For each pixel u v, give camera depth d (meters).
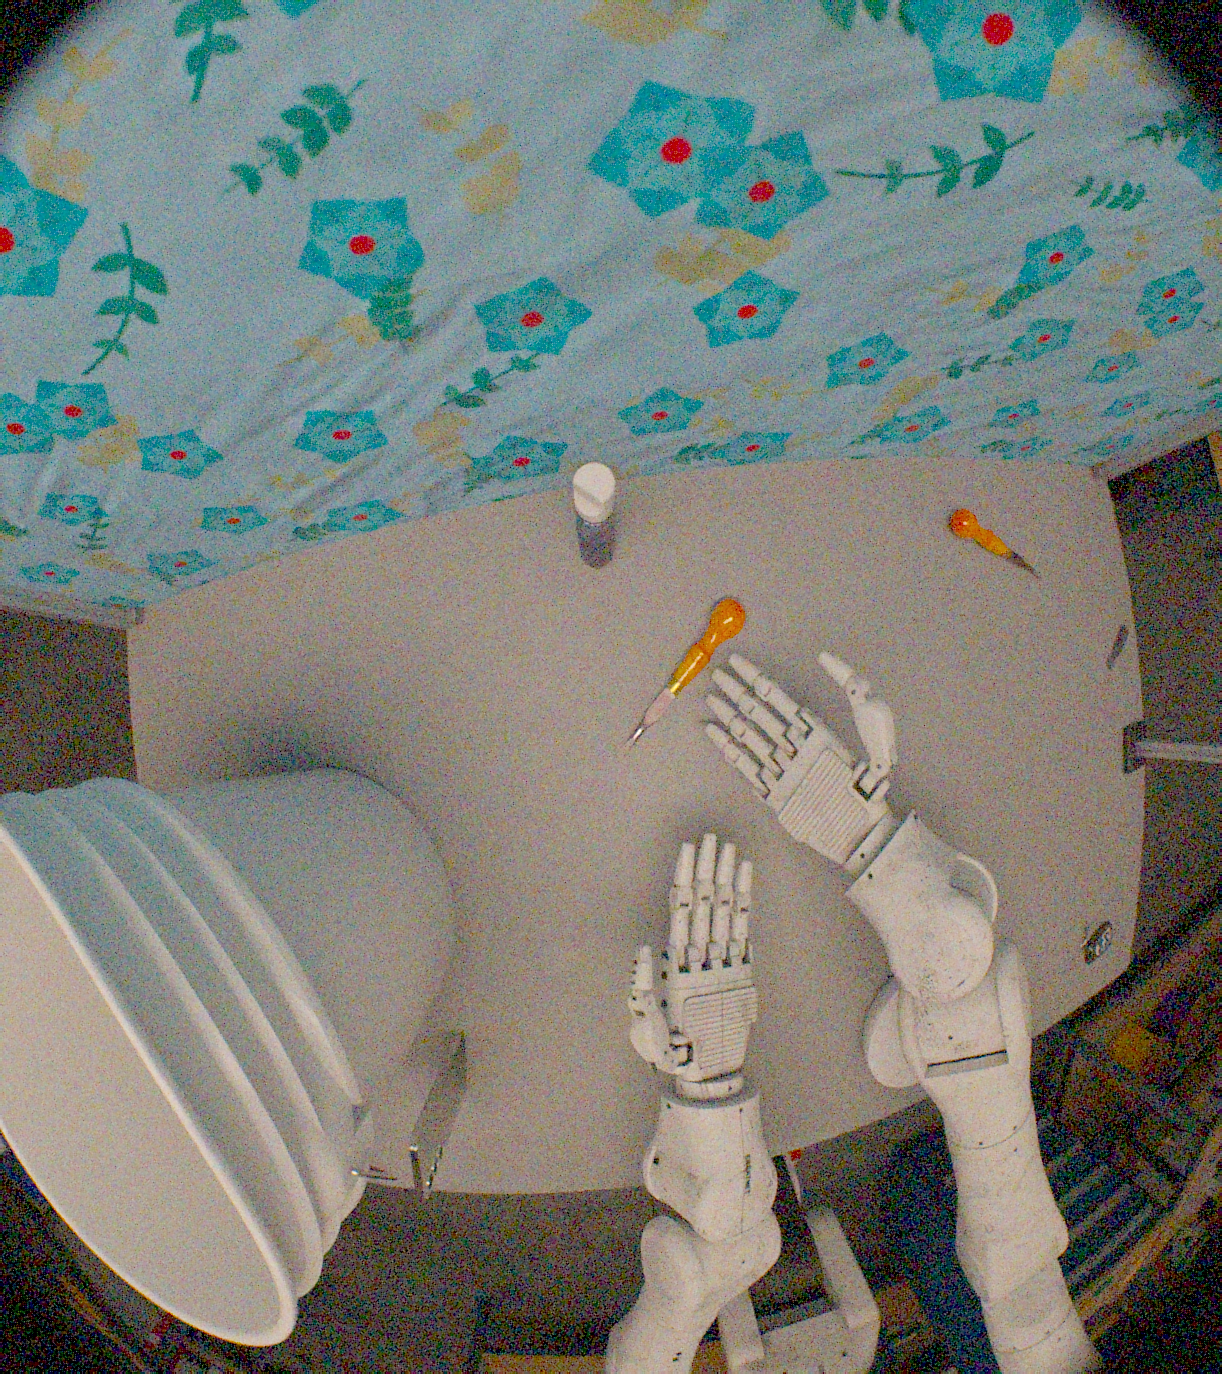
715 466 0.469
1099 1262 0.367
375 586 0.472
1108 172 0.089
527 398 0.311
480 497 0.456
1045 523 0.471
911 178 0.139
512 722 0.467
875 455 0.465
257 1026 0.155
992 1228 0.196
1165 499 0.593
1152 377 0.238
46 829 0.126
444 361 0.254
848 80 0.099
